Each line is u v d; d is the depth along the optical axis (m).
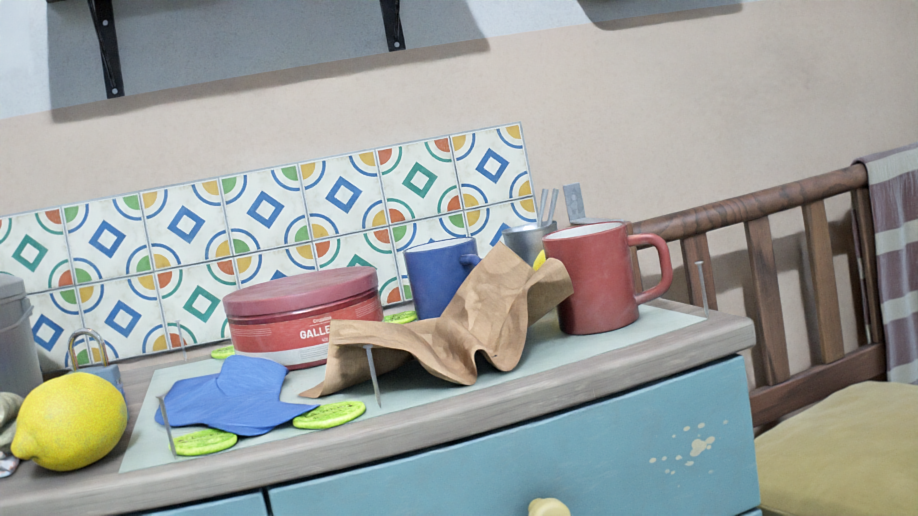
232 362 0.715
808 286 1.174
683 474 0.597
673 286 1.118
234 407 0.629
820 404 0.934
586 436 0.581
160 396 0.528
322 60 1.029
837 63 1.221
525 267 0.735
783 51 1.195
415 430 0.549
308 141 1.017
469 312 0.750
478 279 0.754
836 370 1.048
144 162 0.968
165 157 0.974
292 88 1.017
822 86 1.209
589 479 0.579
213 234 0.971
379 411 0.578
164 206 0.960
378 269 1.014
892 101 1.245
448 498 0.553
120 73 0.965
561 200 1.088
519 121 1.078
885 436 0.765
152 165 0.970
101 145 0.957
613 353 0.613
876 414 0.823
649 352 0.597
